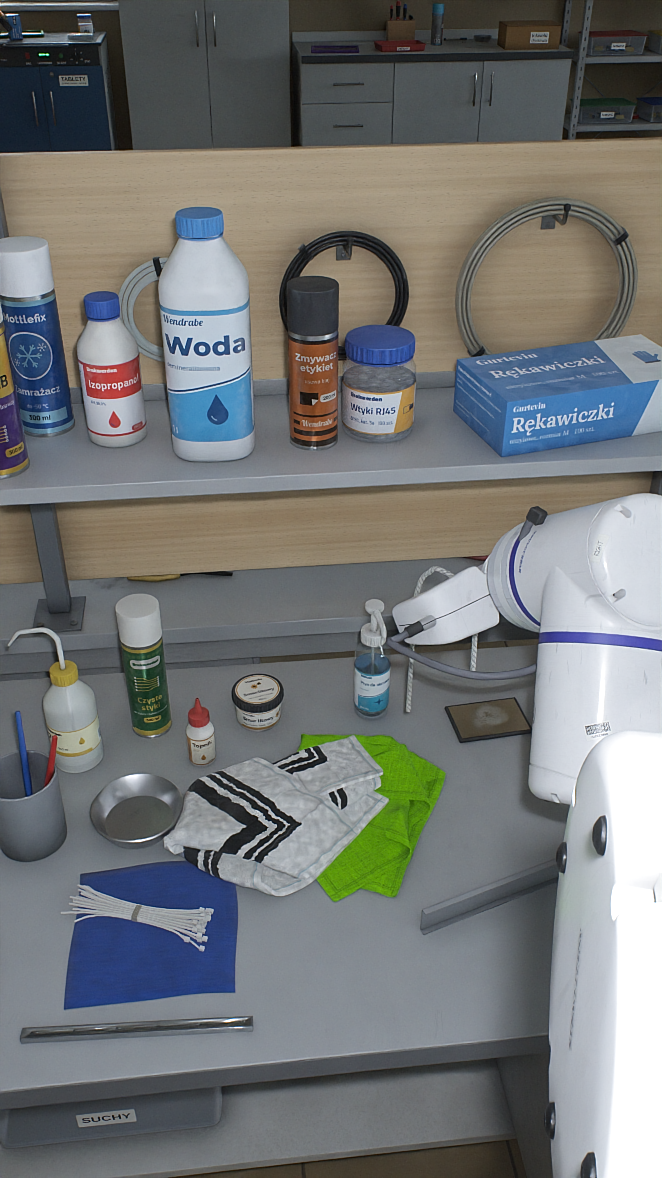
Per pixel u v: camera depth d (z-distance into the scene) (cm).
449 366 140.0
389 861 115.9
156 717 131.6
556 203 126.3
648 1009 18.0
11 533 147.2
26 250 100.3
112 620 151.2
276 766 125.7
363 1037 98.8
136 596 126.1
